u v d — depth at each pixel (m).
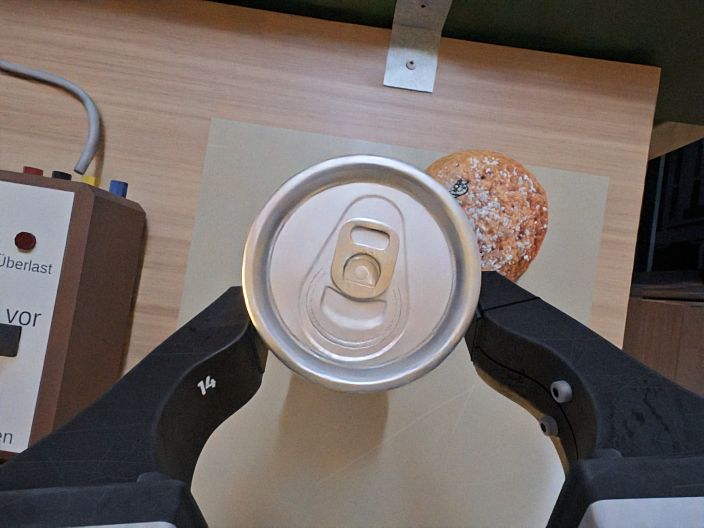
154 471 0.079
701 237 0.896
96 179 0.251
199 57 0.275
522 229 0.223
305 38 0.276
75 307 0.210
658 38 0.256
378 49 0.275
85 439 0.086
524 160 0.272
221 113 0.274
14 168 0.273
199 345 0.107
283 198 0.110
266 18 0.276
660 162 1.039
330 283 0.114
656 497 0.061
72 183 0.210
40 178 0.210
